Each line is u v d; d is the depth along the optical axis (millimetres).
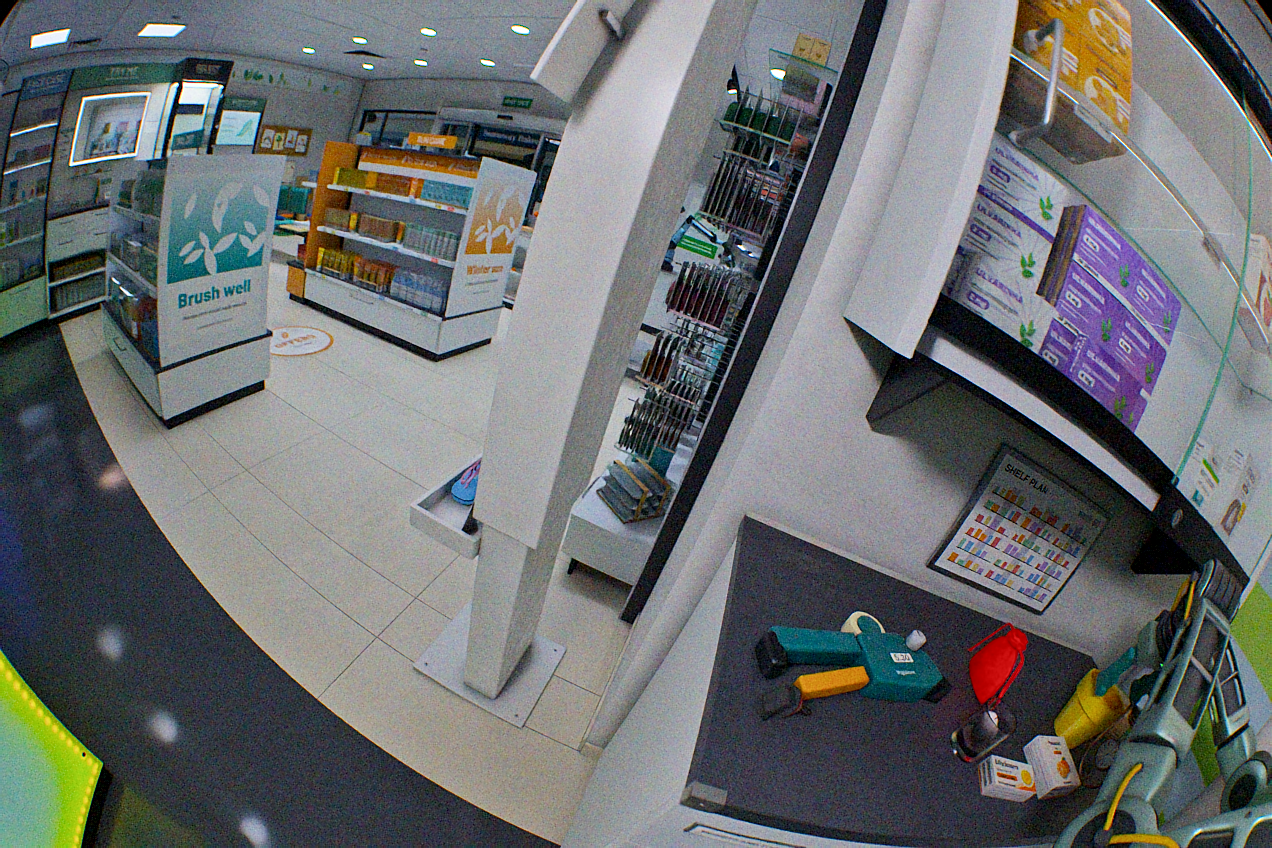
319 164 5872
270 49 3191
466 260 2728
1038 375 301
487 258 2947
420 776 857
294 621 1067
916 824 269
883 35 582
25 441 717
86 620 574
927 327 334
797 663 432
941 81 323
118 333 1330
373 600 1270
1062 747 322
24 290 909
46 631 413
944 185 279
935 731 378
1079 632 577
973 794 298
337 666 1020
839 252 520
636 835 358
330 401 2122
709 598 671
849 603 558
